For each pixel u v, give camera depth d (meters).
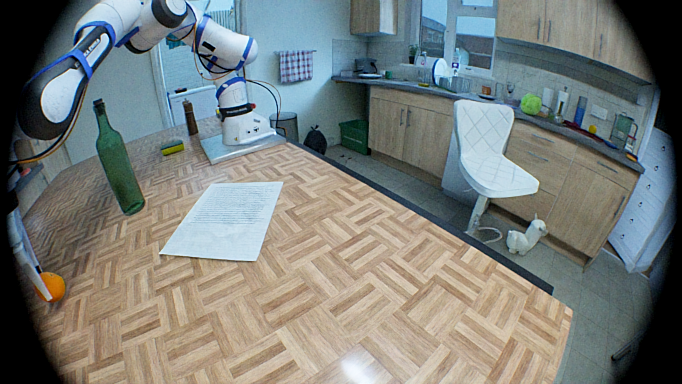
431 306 0.301
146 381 0.176
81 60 0.179
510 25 1.226
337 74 2.682
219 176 0.639
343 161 2.690
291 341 0.260
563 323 0.234
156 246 0.385
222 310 0.290
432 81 1.883
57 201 0.511
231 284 0.330
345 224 0.461
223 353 0.236
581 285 1.062
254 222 0.462
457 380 0.207
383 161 2.638
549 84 1.371
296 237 0.428
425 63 2.166
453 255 0.384
